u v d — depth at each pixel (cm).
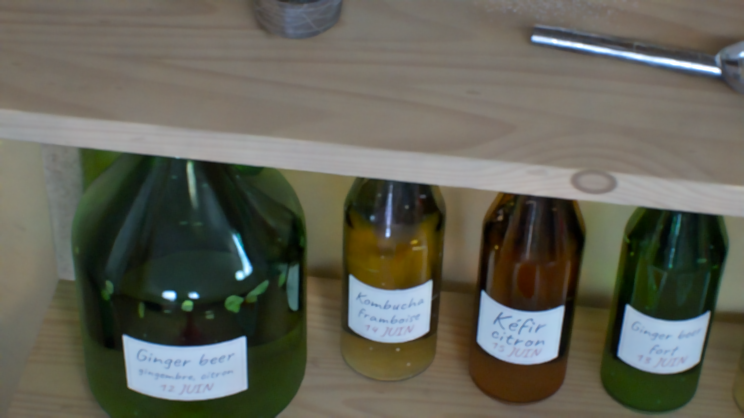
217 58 82.1
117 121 78.3
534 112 79.7
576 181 77.0
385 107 79.6
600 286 129.8
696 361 118.6
